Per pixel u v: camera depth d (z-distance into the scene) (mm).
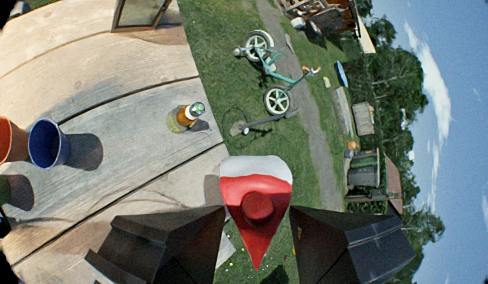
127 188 262
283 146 2029
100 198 211
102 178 224
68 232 128
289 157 2100
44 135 104
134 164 283
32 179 81
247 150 1577
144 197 286
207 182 408
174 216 64
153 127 325
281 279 1674
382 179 4429
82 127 199
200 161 403
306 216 79
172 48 370
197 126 409
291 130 2208
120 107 269
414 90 5353
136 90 302
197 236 63
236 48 1571
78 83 187
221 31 1519
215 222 95
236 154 1469
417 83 5571
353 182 4237
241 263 1304
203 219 73
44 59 94
